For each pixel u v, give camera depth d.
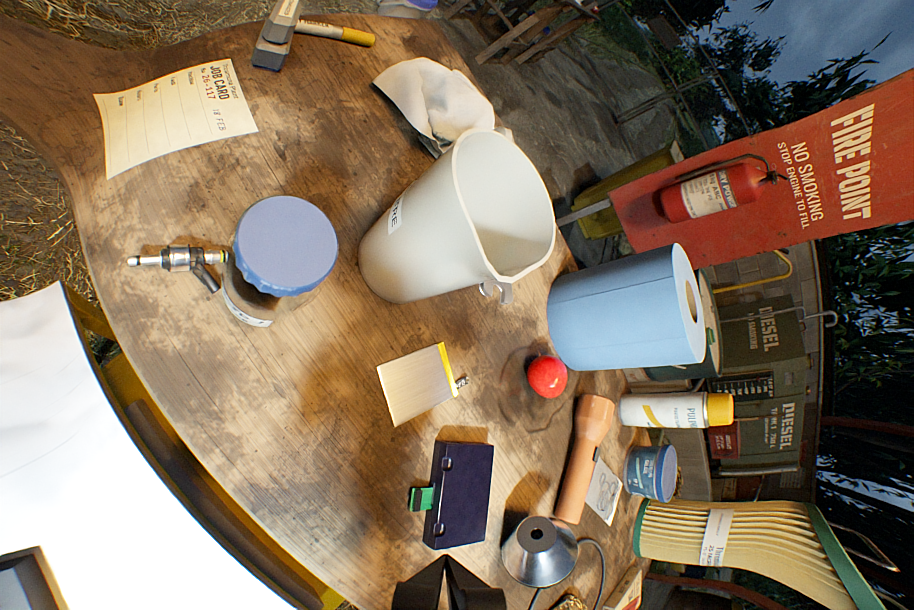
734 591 1.520
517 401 0.404
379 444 0.281
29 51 0.143
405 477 0.290
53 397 0.169
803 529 0.309
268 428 0.228
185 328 0.204
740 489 2.527
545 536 0.301
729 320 2.024
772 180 0.790
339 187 0.304
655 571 2.398
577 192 2.618
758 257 2.072
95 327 0.307
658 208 1.268
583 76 3.772
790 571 0.304
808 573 0.293
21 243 0.510
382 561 0.257
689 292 0.405
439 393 0.328
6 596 0.143
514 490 0.373
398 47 0.398
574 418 0.470
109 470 0.193
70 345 0.189
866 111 0.585
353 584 0.236
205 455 0.196
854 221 0.679
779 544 0.319
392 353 0.308
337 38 0.328
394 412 0.292
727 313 2.181
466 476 0.306
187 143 0.218
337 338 0.277
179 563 0.210
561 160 2.571
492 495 0.350
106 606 0.163
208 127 0.230
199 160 0.225
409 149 0.372
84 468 0.174
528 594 0.355
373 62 0.363
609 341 0.407
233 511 0.645
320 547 0.229
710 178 0.965
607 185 2.169
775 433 1.638
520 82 2.455
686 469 2.034
